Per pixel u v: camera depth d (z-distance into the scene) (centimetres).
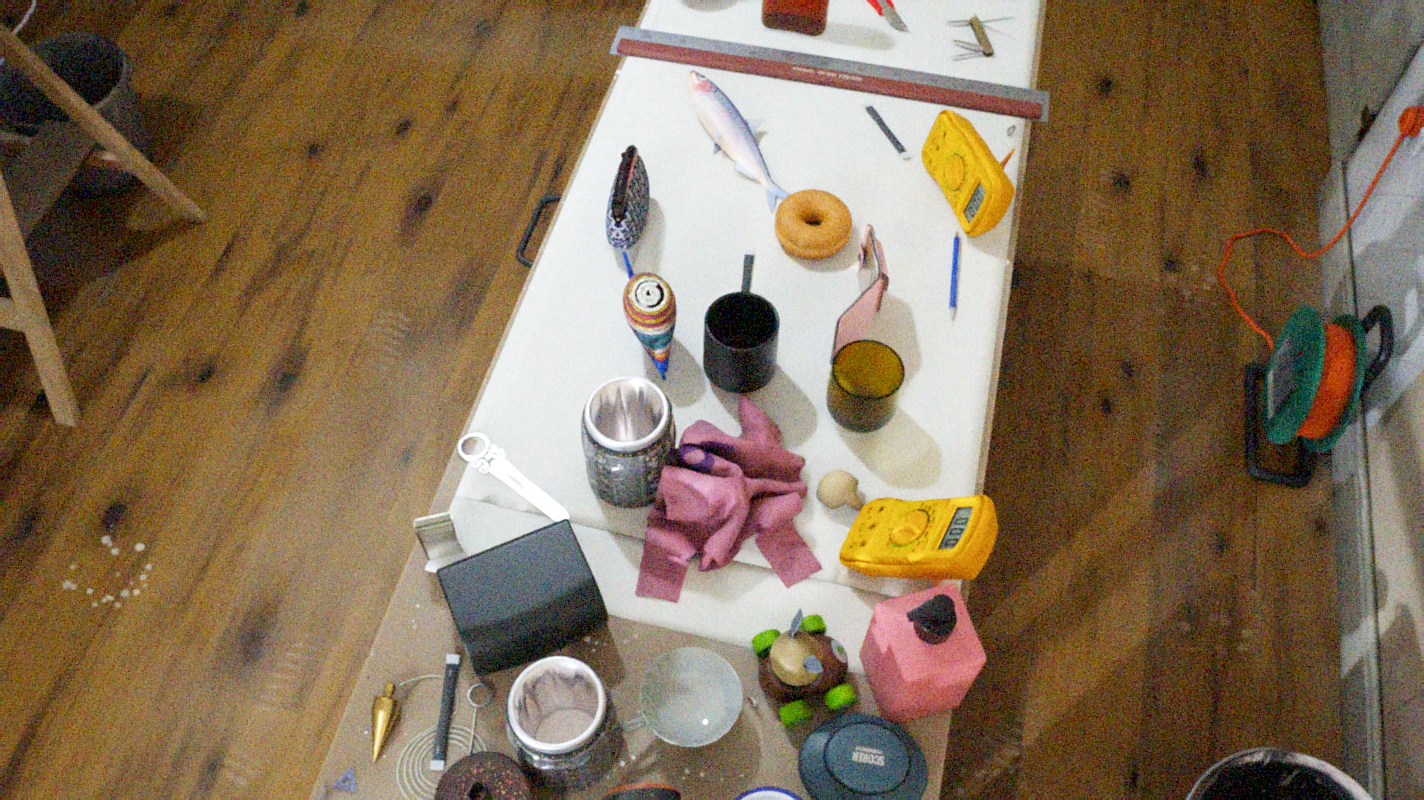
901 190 147.3
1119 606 196.9
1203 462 212.4
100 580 196.5
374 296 230.3
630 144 150.9
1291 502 208.1
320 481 207.7
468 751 108.2
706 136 151.9
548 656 113.5
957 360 133.2
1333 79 263.7
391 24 274.4
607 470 116.2
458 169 249.1
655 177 147.8
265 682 187.5
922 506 113.9
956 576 107.7
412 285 231.9
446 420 215.0
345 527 202.9
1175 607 196.9
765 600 117.0
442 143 253.3
